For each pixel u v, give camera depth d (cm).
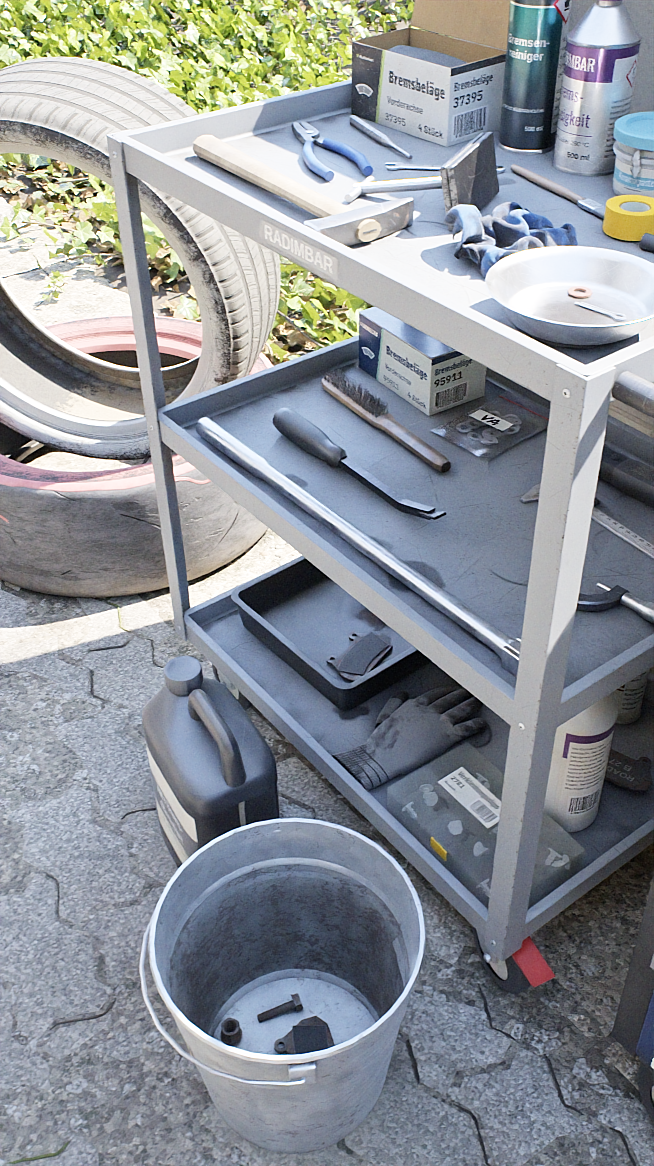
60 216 327.0
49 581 189.7
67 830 153.9
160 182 116.3
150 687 175.7
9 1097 125.2
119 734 167.8
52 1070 127.5
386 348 149.5
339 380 150.2
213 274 166.9
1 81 166.7
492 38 126.6
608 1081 125.6
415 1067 126.8
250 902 126.8
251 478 135.9
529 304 91.6
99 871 148.5
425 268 100.1
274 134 130.2
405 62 125.2
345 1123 118.0
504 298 91.0
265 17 477.4
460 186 104.7
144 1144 120.9
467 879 130.8
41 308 284.1
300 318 266.0
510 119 122.0
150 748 138.2
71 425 199.9
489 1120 122.3
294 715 152.0
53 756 164.7
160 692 138.3
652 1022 103.9
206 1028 127.7
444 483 134.3
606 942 139.2
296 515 129.7
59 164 370.3
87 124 158.6
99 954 139.0
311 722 151.0
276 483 131.9
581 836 135.4
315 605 169.5
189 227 163.1
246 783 130.5
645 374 82.3
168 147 124.7
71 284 295.1
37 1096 125.2
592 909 142.8
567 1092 124.6
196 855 118.2
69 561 185.9
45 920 142.8
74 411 210.6
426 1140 120.7
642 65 123.1
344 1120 117.1
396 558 119.5
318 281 266.8
